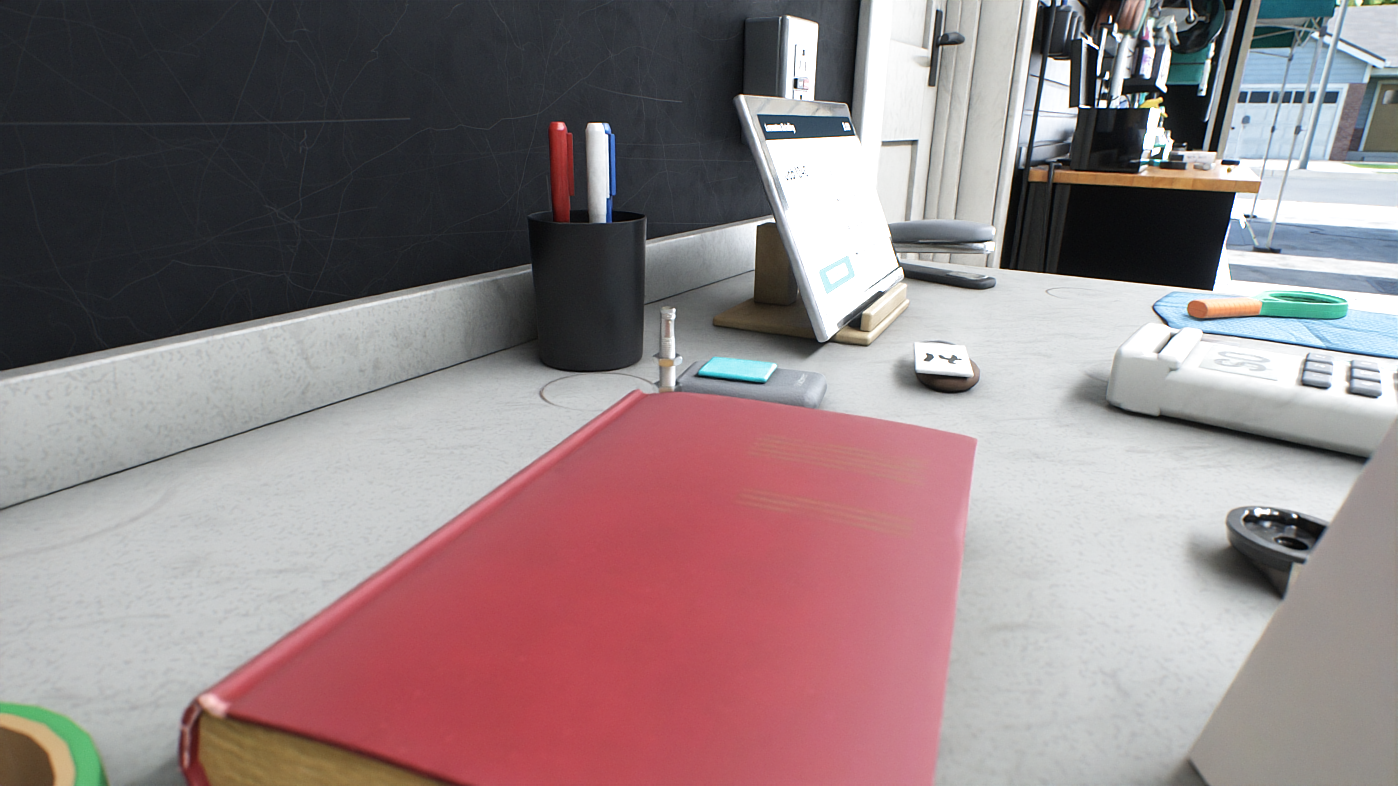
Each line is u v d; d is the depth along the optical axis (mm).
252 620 242
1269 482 348
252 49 366
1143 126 1734
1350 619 163
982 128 1774
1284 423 382
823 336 503
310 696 159
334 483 331
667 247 666
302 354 399
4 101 294
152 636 233
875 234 657
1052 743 199
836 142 625
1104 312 658
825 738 148
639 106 623
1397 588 155
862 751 145
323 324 406
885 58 1003
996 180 1795
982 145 1784
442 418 404
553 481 256
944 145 1793
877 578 201
